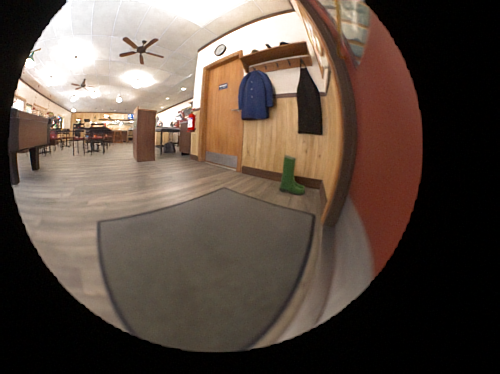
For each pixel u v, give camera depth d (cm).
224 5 108.3
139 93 550.8
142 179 124.7
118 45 164.1
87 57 141.2
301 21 80.3
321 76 91.0
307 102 105.2
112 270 16.2
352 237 14.8
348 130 39.0
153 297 12.7
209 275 28.3
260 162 159.3
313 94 97.8
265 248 41.8
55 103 251.0
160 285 19.3
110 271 15.1
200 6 110.7
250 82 148.3
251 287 21.0
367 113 21.1
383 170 9.9
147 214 64.1
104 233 33.9
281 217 66.2
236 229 59.1
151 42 167.9
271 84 132.4
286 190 105.2
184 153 321.5
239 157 181.9
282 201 89.1
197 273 28.8
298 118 115.6
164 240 45.4
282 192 107.1
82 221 31.8
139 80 398.8
